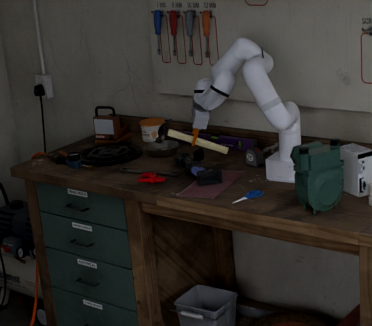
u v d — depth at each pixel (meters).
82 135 4.040
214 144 3.197
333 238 2.522
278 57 3.170
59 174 3.261
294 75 3.150
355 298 3.335
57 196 3.341
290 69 3.153
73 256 3.396
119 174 3.196
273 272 3.559
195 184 2.998
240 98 3.341
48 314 3.632
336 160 2.610
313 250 3.391
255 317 3.461
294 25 3.083
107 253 3.258
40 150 4.274
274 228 2.652
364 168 2.727
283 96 3.211
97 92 3.885
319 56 3.058
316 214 2.629
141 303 3.225
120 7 3.633
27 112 4.245
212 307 3.369
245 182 2.982
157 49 3.465
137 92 3.727
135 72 3.697
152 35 3.525
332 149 2.599
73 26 3.849
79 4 3.781
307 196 2.594
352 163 2.731
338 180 2.620
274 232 2.734
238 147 3.371
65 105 4.050
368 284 2.543
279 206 2.725
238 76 3.314
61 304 3.549
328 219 2.581
